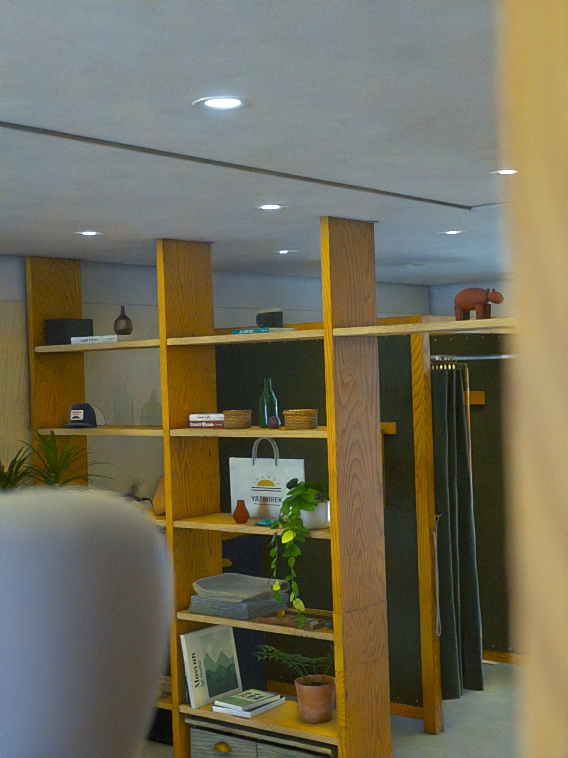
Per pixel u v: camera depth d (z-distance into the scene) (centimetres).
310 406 629.6
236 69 231.6
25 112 263.0
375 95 257.7
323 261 458.6
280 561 645.4
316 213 448.4
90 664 58.5
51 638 57.4
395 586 598.9
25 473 512.9
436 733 585.1
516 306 31.9
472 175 371.2
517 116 31.8
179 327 519.7
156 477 639.2
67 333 565.4
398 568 597.5
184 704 515.4
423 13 199.3
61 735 58.0
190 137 296.5
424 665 587.6
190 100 256.5
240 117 275.2
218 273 684.0
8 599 57.0
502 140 314.8
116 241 519.2
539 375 31.6
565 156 31.0
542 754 31.8
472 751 558.8
